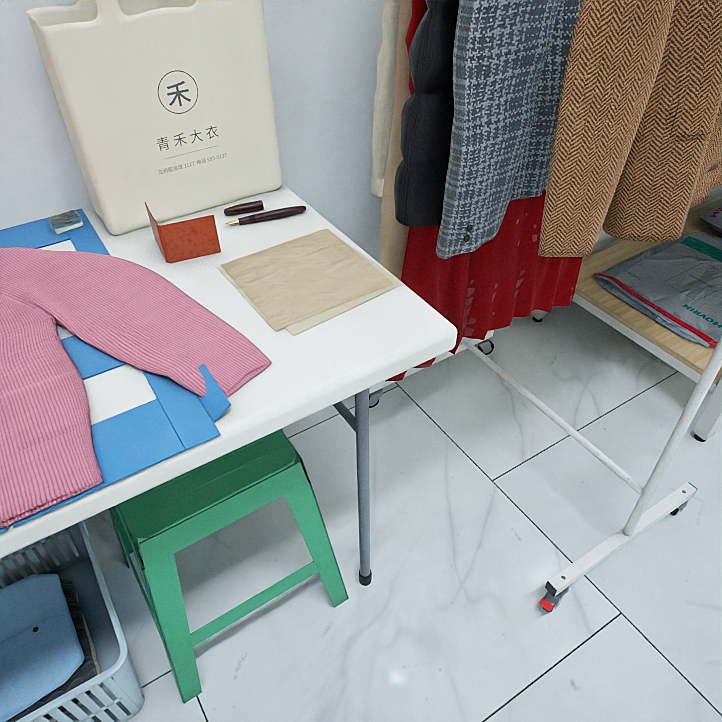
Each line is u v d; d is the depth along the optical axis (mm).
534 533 1398
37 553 1377
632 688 1152
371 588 1305
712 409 1513
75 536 1312
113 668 960
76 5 849
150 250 931
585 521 1419
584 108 645
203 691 1158
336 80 1180
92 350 757
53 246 944
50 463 614
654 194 750
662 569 1328
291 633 1236
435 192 968
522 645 1213
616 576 1318
